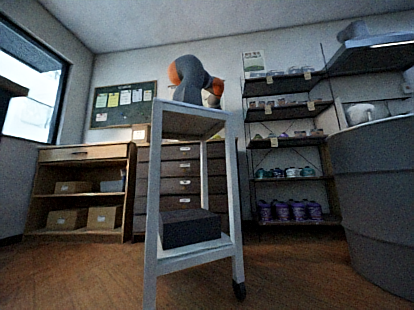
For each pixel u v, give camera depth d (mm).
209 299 595
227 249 598
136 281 722
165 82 1970
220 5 1654
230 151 697
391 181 612
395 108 1552
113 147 1358
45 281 748
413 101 1544
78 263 913
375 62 1499
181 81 845
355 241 729
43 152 1438
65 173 1666
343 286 639
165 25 1842
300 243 1083
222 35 1994
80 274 797
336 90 1664
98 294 644
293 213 1217
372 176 659
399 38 1234
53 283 730
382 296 579
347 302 557
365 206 678
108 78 2097
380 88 1611
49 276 789
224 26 1879
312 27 1872
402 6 1728
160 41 2046
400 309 520
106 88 2049
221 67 1914
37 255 1043
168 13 1714
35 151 1469
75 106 1886
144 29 1880
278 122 1682
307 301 568
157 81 1988
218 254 579
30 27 1487
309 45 1827
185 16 1751
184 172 1233
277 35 1909
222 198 1155
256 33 1953
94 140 1923
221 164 1209
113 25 1820
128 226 1275
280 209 1212
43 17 1601
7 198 1267
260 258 894
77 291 668
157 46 2107
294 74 1388
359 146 705
